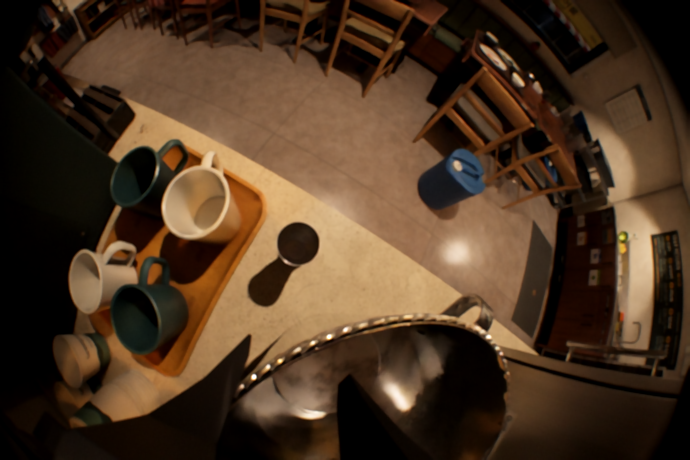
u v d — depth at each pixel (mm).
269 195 299
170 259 259
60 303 158
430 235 1372
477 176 1077
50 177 97
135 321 201
